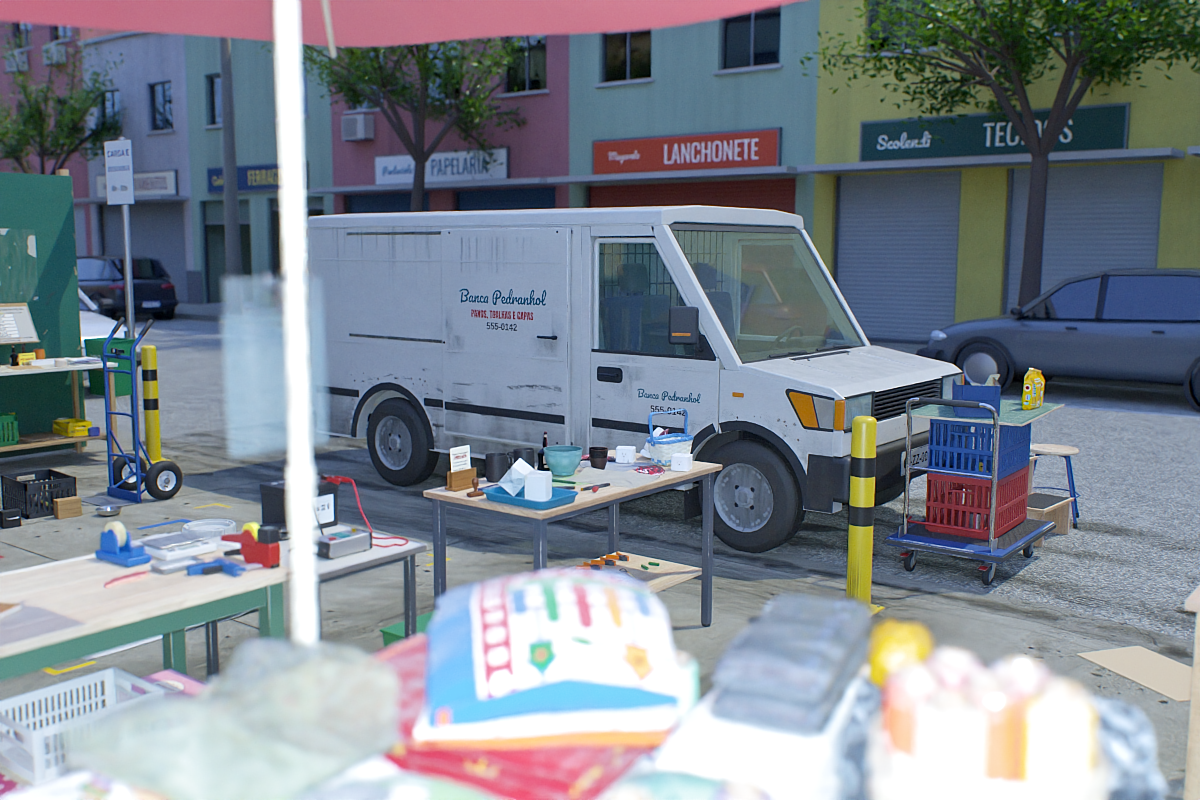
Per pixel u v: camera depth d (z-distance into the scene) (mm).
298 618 1640
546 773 1556
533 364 6993
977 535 5835
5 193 8707
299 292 1583
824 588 5625
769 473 6104
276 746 1492
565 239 6740
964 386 5771
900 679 1271
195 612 3018
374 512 7202
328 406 8319
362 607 5293
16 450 8932
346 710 1725
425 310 7594
